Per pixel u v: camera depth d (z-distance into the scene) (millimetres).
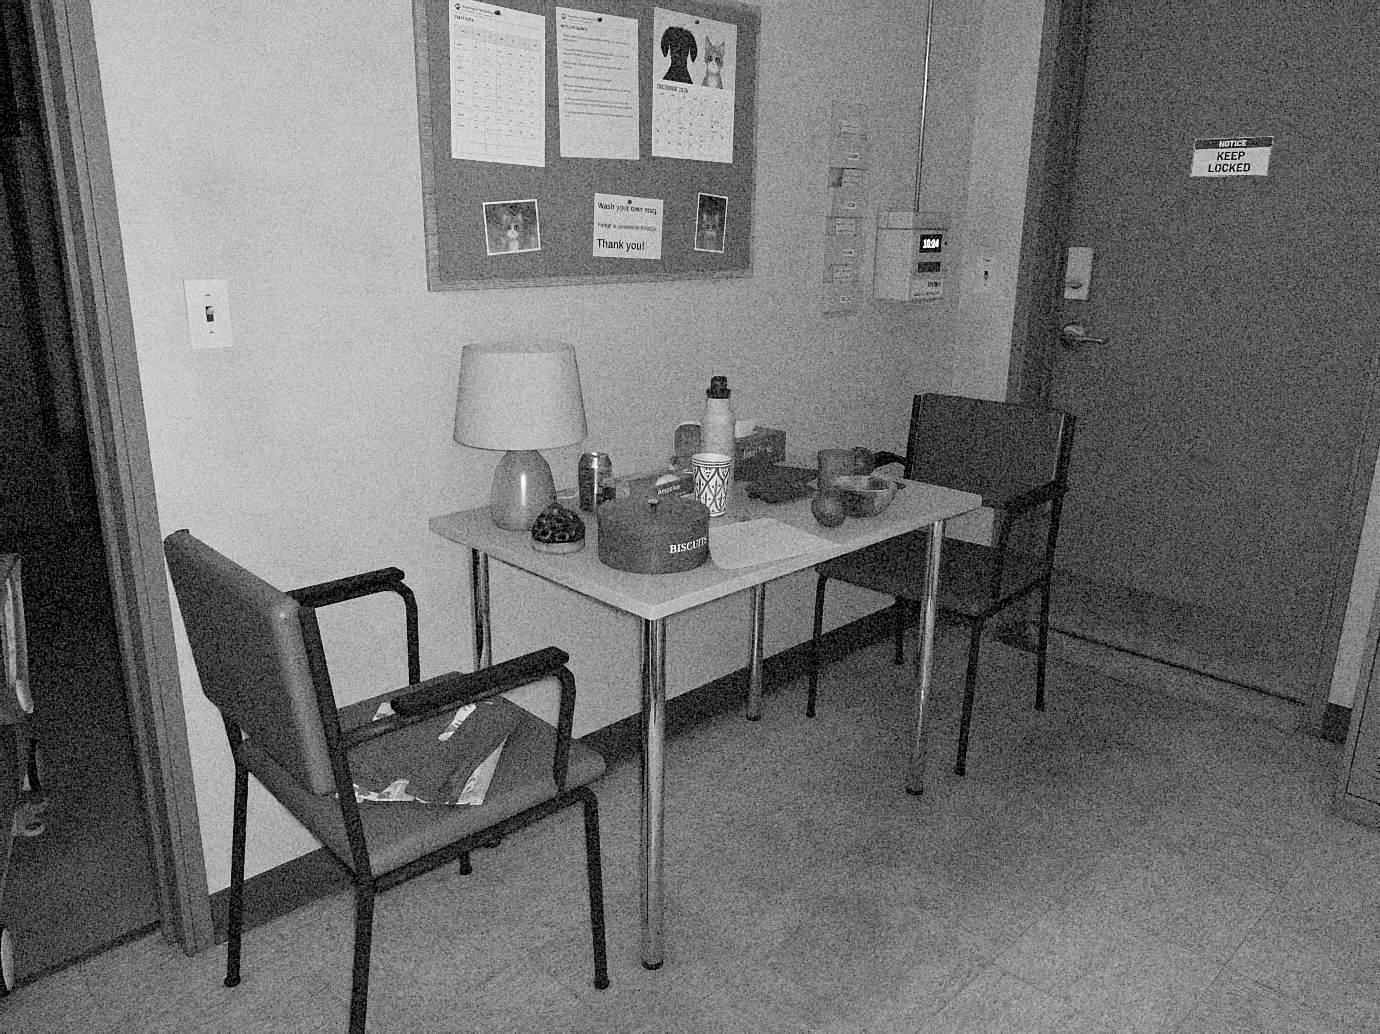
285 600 1313
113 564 1724
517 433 1860
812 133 2655
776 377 2753
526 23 1986
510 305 2115
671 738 2722
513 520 1968
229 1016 1763
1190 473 3049
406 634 2102
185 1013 1769
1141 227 3020
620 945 1948
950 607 2481
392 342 1946
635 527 1728
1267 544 2934
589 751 1730
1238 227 2837
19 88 3921
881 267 2935
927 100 2972
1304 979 1884
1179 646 3166
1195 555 3083
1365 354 2680
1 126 4134
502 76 1974
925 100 2936
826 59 2635
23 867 2154
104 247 1566
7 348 4083
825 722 2820
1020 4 2995
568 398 1904
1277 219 2767
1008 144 3099
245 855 1951
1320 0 2609
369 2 1784
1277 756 2673
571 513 1861
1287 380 2821
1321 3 2609
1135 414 3132
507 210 2042
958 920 2030
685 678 2744
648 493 2090
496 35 1947
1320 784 2542
